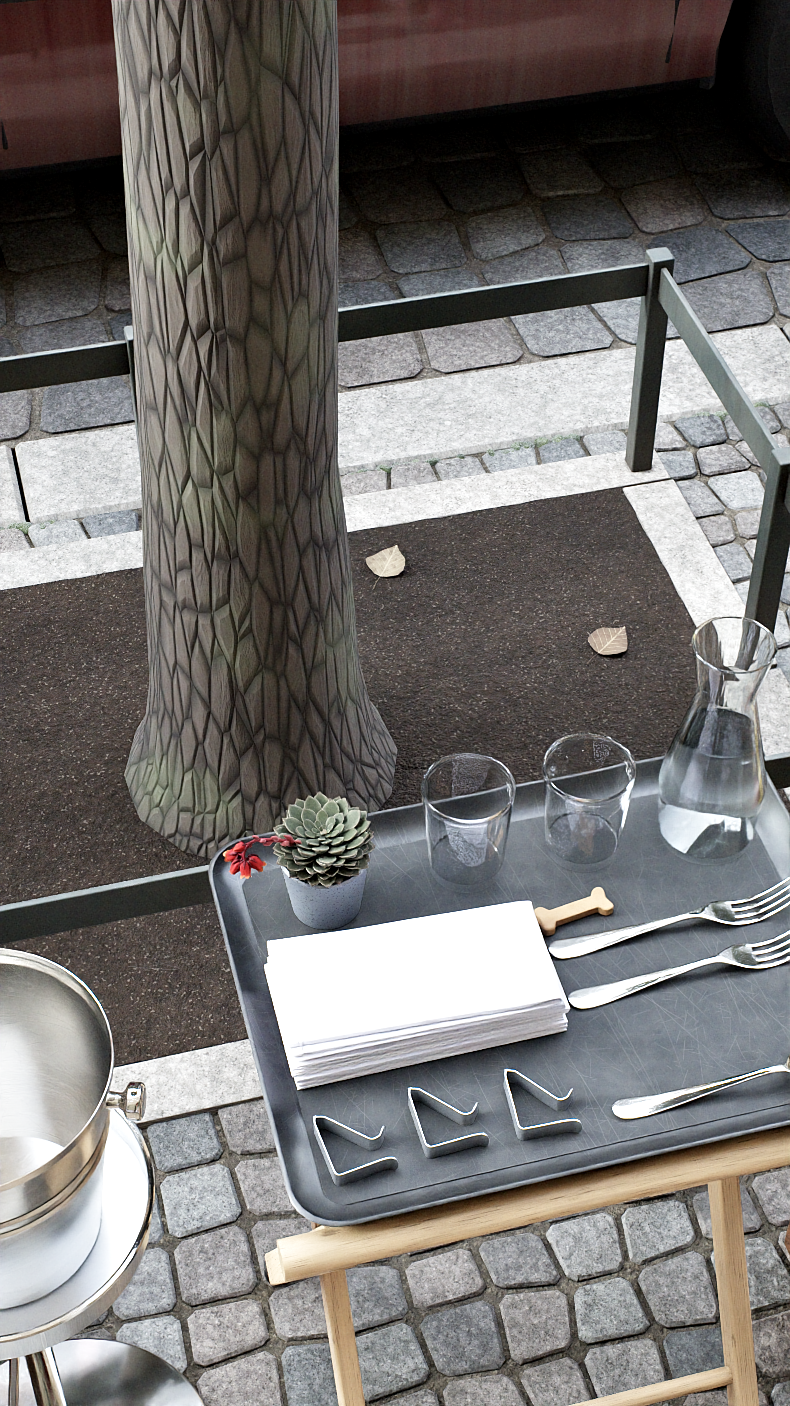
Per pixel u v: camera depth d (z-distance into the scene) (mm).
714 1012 1491
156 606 2275
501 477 2955
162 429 2078
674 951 1531
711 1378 1830
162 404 2051
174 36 1722
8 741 2580
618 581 2796
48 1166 1378
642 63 3227
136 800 2499
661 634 2720
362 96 3139
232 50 1725
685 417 3064
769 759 2079
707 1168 1410
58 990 1505
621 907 1561
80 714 2612
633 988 1500
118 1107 1446
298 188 1850
